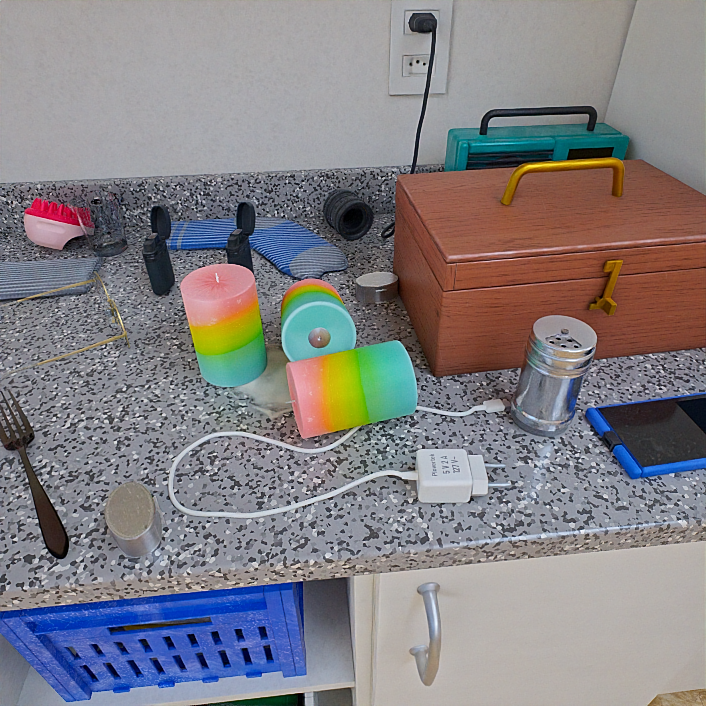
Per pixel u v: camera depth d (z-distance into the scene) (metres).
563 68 0.752
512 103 0.775
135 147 0.761
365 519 0.394
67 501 0.410
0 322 0.604
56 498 0.412
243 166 0.793
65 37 0.671
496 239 0.461
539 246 0.450
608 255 0.461
